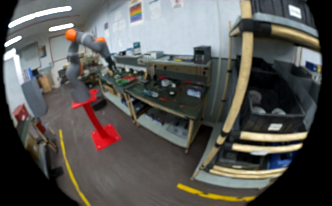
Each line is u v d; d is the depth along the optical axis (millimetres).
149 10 1360
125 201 266
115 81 1477
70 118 1363
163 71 1543
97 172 541
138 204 259
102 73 1793
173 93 1030
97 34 2883
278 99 272
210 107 1218
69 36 622
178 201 304
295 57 336
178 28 1190
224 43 916
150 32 1475
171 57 1208
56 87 2784
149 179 593
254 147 187
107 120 1527
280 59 521
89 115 958
